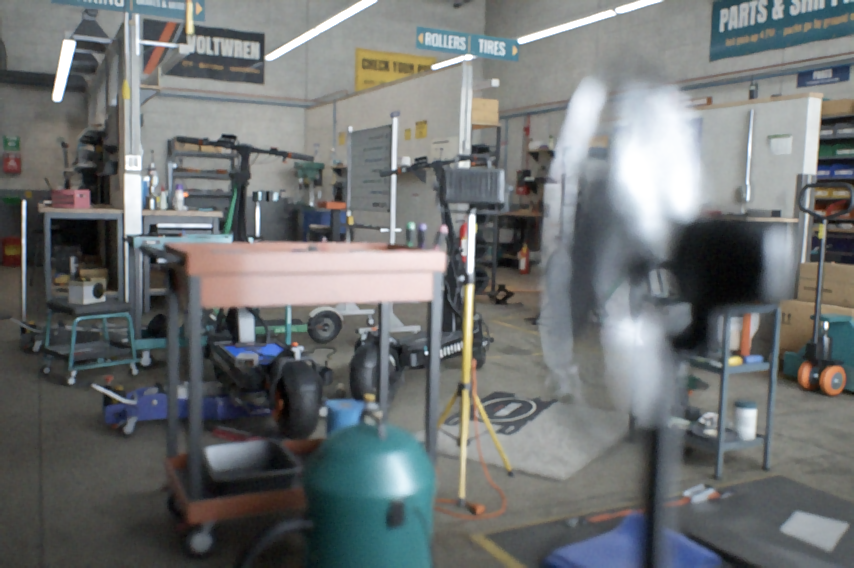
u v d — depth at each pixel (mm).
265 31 12136
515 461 3127
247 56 12046
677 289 755
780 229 734
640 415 765
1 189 10752
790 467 3205
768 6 8490
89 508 2588
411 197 9054
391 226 5525
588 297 747
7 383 4224
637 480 3002
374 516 1873
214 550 2308
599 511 2656
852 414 4079
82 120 11116
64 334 5168
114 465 3003
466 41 7896
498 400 4089
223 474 2537
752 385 4690
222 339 4117
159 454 3144
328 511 1899
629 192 832
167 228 7323
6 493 2696
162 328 4648
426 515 1969
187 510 2173
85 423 3536
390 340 3967
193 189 11531
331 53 12642
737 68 8893
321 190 11922
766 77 8490
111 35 11171
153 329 4914
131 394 3577
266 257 2196
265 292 2213
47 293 6481
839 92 7771
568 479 2991
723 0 9035
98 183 9484
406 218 9196
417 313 7297
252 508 2252
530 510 2677
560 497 2804
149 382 4337
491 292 8397
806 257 5268
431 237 8622
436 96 8450
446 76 8236
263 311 7140
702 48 9353
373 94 10020
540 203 12042
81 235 9583
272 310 7219
